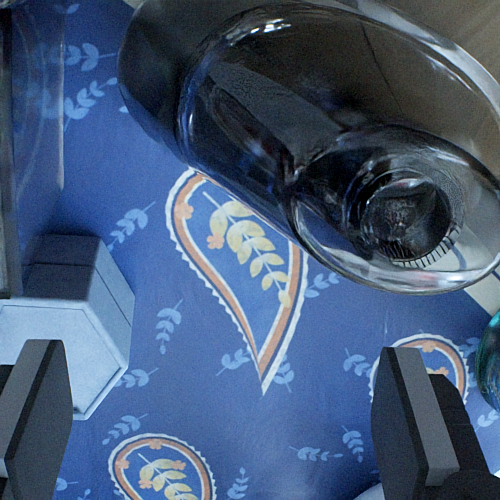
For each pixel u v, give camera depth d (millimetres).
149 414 301
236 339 283
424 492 110
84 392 231
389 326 290
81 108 215
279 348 289
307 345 290
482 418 331
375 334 291
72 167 228
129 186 236
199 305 271
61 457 133
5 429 107
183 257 257
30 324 211
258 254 261
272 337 285
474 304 289
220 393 300
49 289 212
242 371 294
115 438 307
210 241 254
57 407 130
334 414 316
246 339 284
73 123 218
